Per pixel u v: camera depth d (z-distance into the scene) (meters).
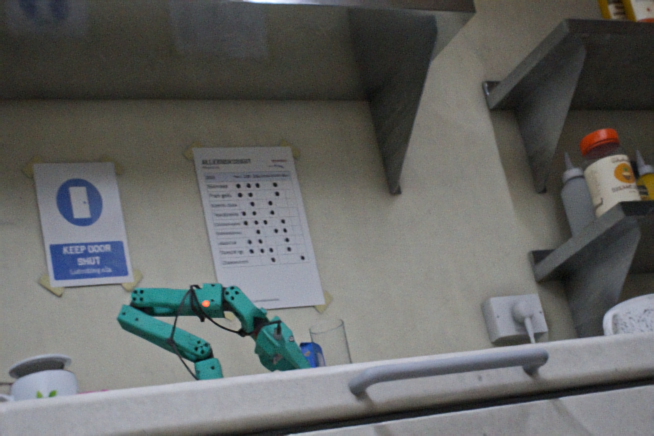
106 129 2.422
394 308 2.561
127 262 2.336
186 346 1.868
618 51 2.766
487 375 1.675
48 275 2.263
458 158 2.779
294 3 2.311
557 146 2.921
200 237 2.426
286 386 1.539
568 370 1.737
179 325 2.340
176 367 2.306
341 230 2.574
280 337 1.858
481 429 1.645
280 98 2.615
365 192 2.635
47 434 1.389
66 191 2.335
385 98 2.664
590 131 2.986
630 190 2.617
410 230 2.650
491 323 2.632
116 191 2.379
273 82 2.548
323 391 1.559
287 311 2.450
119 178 2.396
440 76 2.843
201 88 2.496
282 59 2.476
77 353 2.234
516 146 2.866
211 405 1.487
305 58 2.495
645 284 2.885
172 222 2.411
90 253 2.310
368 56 2.551
